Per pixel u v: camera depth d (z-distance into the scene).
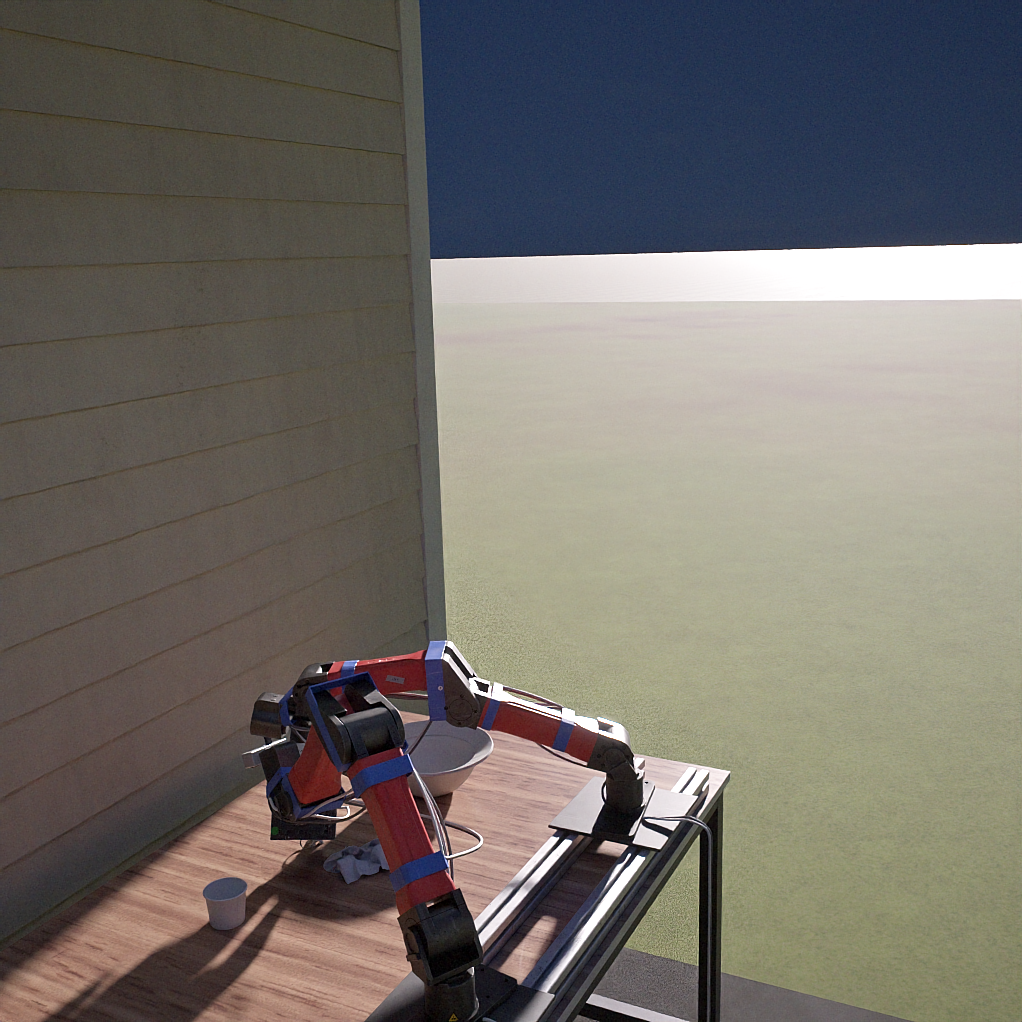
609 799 1.910
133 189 1.910
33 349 1.761
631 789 1.890
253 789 2.148
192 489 2.098
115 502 1.931
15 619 1.761
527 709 1.880
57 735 1.853
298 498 2.394
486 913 1.653
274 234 2.257
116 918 1.739
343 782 2.165
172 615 2.075
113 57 1.862
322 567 2.482
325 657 2.521
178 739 2.112
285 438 2.342
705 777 2.058
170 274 2.013
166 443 2.026
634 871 1.752
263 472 2.279
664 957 2.896
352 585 2.599
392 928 1.693
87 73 1.813
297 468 2.377
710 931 1.900
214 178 2.089
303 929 1.697
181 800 2.131
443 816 2.024
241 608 2.244
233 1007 1.525
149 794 2.059
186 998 1.546
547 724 1.878
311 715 1.522
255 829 1.997
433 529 2.897
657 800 1.962
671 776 2.150
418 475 2.824
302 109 2.311
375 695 1.538
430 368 2.825
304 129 2.316
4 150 1.684
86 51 1.812
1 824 1.768
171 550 2.061
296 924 1.710
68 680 1.862
